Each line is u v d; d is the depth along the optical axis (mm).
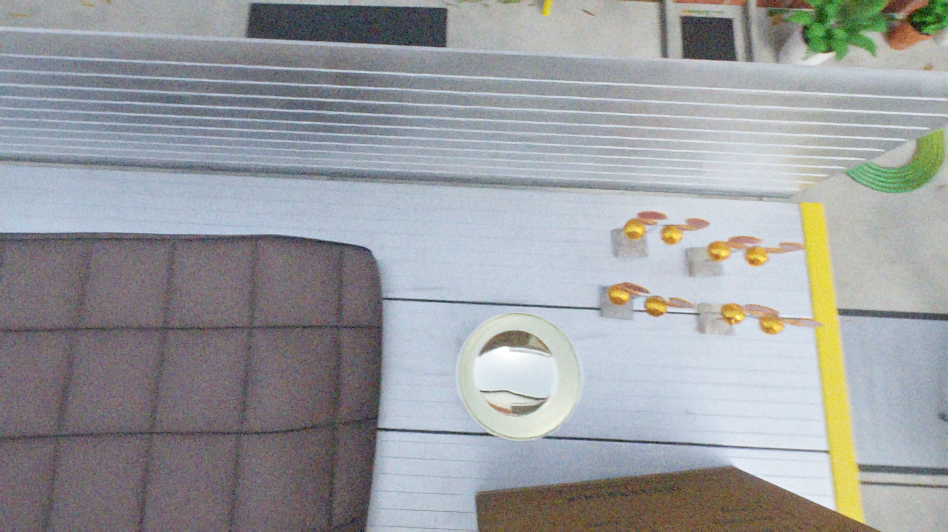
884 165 1526
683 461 500
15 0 1634
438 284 540
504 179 558
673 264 548
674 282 543
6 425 391
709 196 1497
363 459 447
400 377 517
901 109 365
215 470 386
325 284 446
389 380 516
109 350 409
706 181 534
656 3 1655
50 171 566
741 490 426
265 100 399
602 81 347
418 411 509
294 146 492
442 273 543
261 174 1499
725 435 505
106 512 381
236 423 395
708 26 1622
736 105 370
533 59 334
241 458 388
